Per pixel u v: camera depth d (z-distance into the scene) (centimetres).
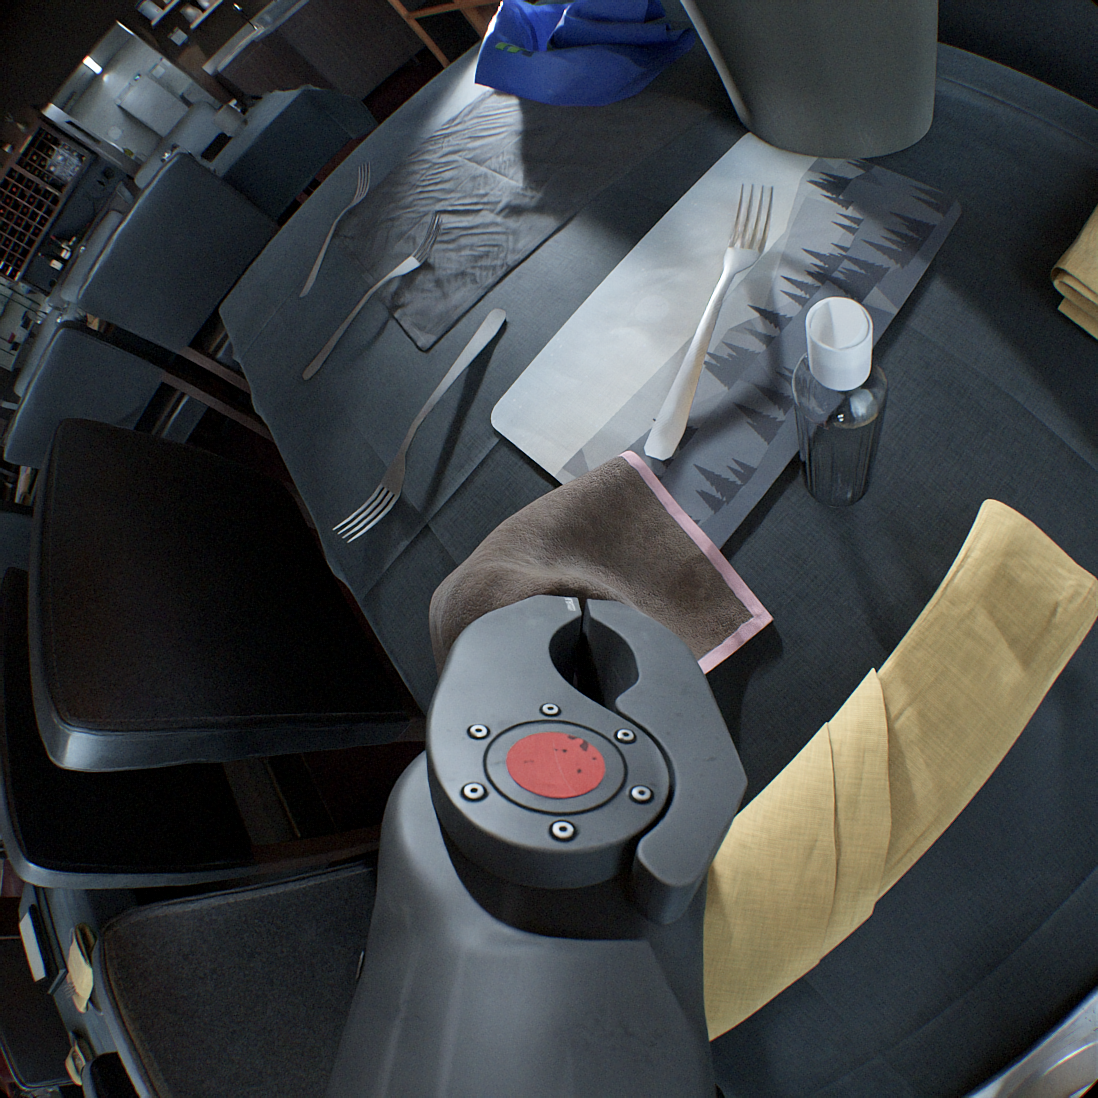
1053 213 21.1
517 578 21.2
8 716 40.0
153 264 99.4
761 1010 19.4
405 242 49.2
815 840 17.9
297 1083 18.8
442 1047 5.0
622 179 38.2
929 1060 14.1
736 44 23.2
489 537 25.1
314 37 210.0
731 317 30.5
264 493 68.4
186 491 54.9
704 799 8.8
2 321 567.6
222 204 101.4
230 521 57.1
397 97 250.2
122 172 317.5
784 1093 16.8
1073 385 19.7
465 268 43.2
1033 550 17.0
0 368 342.5
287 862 66.5
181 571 45.1
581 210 39.2
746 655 25.6
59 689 27.7
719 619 26.4
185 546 48.2
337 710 47.4
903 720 18.9
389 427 41.8
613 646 15.3
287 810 74.8
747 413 28.6
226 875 57.7
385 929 7.4
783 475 27.0
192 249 104.4
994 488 21.3
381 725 51.8
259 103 134.3
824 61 21.3
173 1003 18.6
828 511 25.4
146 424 145.2
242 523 58.7
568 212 39.6
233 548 53.8
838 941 16.8
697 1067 5.3
